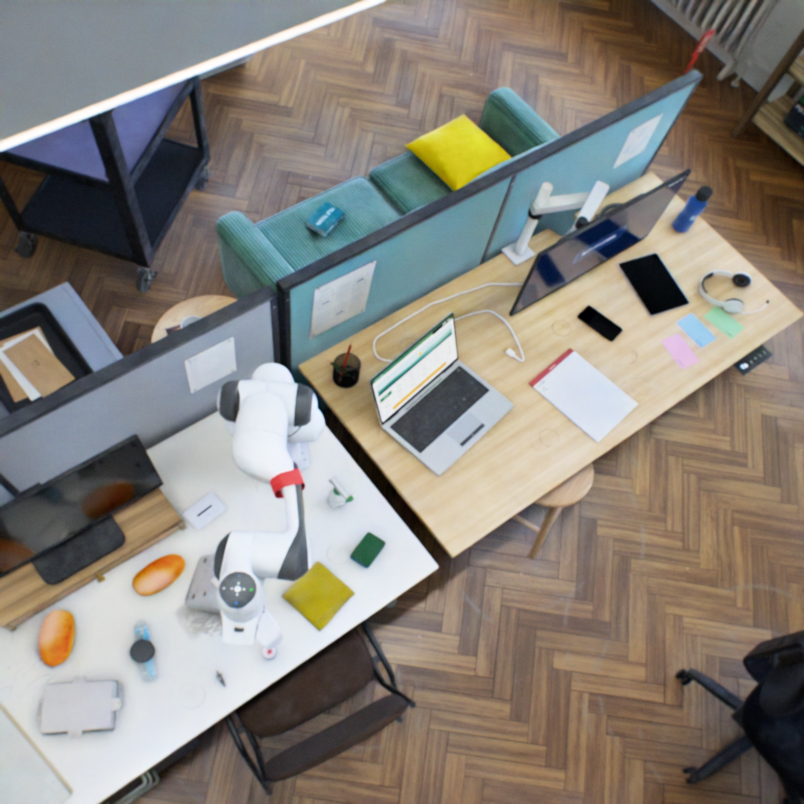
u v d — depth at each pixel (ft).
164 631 7.369
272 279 9.597
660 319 9.415
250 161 12.757
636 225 8.610
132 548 7.321
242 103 13.245
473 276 9.377
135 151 9.872
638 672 10.045
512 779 9.364
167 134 12.798
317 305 7.889
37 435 6.725
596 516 10.864
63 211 11.218
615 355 9.135
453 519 8.097
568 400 8.798
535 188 8.773
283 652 7.407
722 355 9.299
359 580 7.765
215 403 8.348
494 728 9.577
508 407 8.639
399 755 9.336
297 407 5.993
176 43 0.773
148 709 7.079
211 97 13.223
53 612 7.221
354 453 10.859
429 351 8.267
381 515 8.065
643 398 8.938
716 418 11.720
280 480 5.484
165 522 7.450
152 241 11.170
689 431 11.578
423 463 8.290
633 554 10.695
